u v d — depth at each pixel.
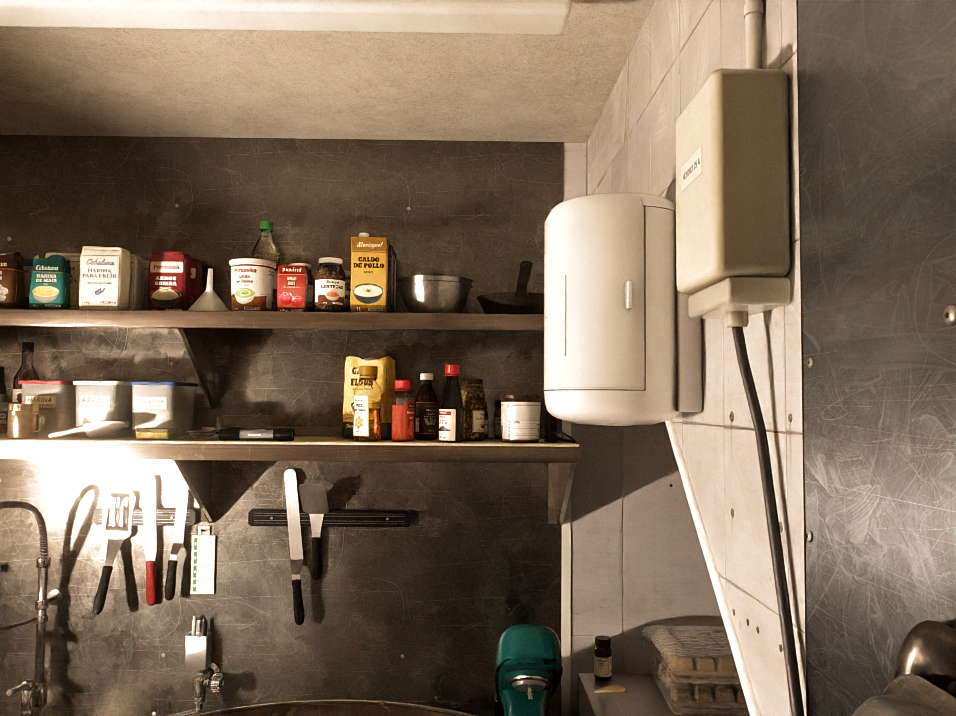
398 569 2.160
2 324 1.884
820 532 0.746
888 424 0.627
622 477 2.186
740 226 0.813
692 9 1.194
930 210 0.573
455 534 2.168
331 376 2.187
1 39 1.625
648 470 2.187
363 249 1.935
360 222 2.212
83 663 2.136
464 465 2.179
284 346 2.190
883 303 0.636
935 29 0.569
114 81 1.835
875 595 0.645
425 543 2.165
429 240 2.212
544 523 2.173
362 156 2.222
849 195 0.694
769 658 0.869
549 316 1.176
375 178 2.219
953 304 0.546
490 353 2.197
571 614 2.162
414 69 1.754
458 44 1.629
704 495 1.112
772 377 0.869
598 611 2.163
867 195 0.663
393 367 2.052
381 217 2.213
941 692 0.513
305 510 2.133
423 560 2.163
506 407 1.926
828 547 0.729
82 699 2.130
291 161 2.219
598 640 2.009
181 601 2.147
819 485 0.748
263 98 1.930
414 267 2.207
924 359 0.579
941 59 0.561
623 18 1.513
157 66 1.750
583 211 1.127
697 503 1.145
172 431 1.922
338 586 2.155
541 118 2.049
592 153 2.140
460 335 2.198
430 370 2.192
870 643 0.652
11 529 2.153
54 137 2.214
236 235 2.205
